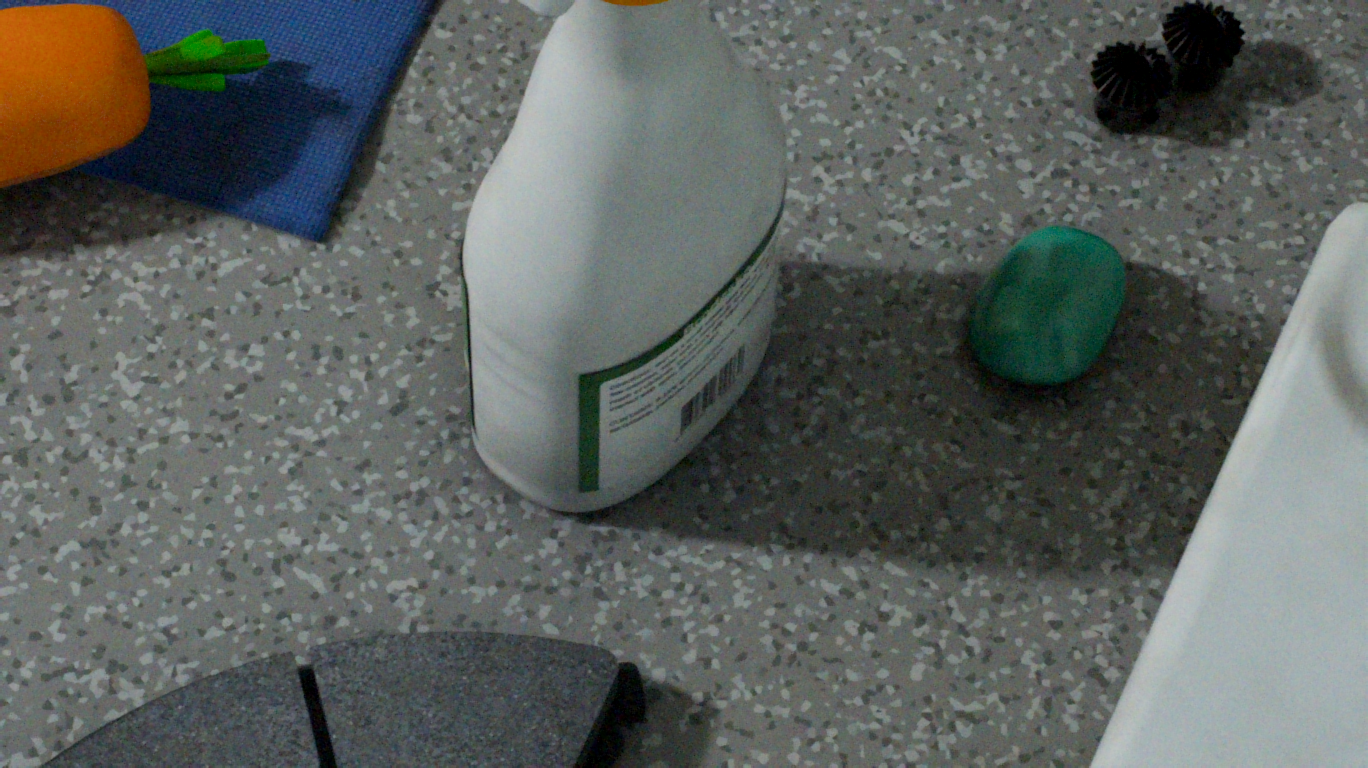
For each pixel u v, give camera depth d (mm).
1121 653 742
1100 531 759
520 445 734
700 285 702
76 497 755
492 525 754
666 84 656
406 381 775
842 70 828
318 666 715
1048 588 750
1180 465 769
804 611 745
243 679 712
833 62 829
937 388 778
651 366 710
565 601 745
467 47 828
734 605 745
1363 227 512
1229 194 811
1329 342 501
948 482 765
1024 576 752
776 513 759
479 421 743
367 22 830
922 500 762
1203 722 465
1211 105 826
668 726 729
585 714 711
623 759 724
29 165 779
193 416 767
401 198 803
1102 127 821
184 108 813
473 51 828
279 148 807
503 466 750
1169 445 772
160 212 798
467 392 742
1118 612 748
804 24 836
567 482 740
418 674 715
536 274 681
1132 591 751
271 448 764
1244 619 474
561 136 664
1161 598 750
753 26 835
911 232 802
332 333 781
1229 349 787
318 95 815
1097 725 732
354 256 793
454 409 771
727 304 722
